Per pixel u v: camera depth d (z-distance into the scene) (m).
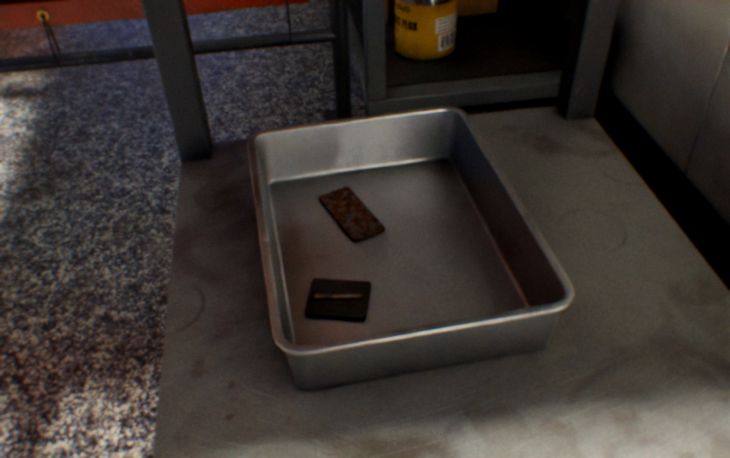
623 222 0.754
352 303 0.666
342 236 0.748
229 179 0.843
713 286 0.676
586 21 0.827
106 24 1.714
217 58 1.549
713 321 0.642
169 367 0.625
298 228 0.761
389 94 1.158
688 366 0.604
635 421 0.564
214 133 1.309
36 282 1.014
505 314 0.566
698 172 0.972
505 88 1.162
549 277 0.613
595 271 0.698
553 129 0.901
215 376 0.615
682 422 0.562
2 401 0.854
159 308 0.965
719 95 0.905
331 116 1.283
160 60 0.785
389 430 0.567
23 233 1.102
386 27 1.355
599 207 0.776
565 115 0.916
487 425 0.567
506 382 0.599
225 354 0.634
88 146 1.290
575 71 0.871
